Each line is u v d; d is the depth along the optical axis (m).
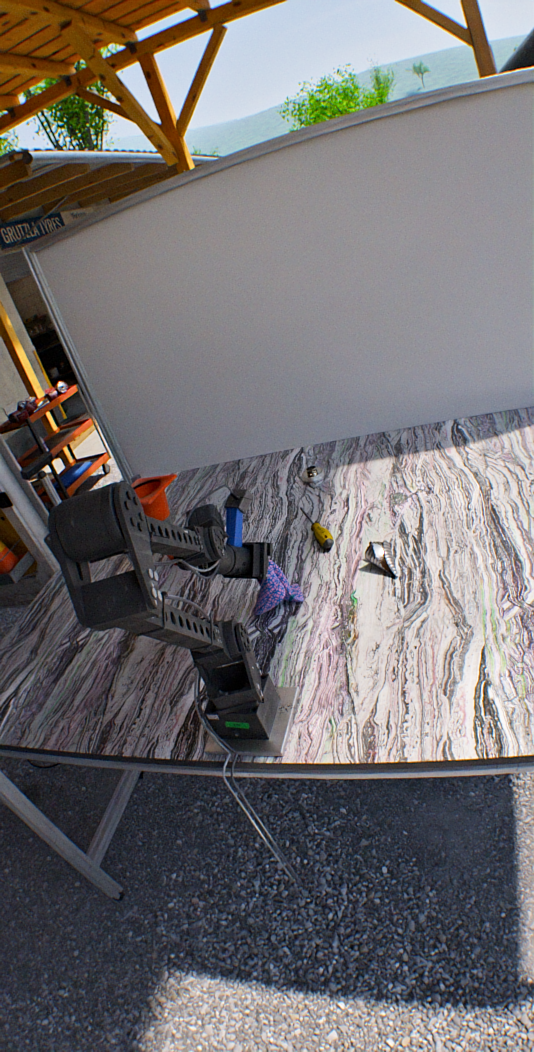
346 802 1.719
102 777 2.108
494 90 1.153
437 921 1.297
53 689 1.192
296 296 1.601
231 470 1.908
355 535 1.336
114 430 2.018
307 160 1.367
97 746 1.003
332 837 1.620
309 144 1.341
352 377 1.708
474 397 1.649
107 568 1.597
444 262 1.445
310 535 1.400
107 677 1.173
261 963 1.338
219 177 1.441
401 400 1.713
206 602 1.297
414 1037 1.066
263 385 1.792
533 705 0.785
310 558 1.315
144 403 1.926
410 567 1.167
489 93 1.160
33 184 4.980
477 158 1.264
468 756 0.755
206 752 0.909
